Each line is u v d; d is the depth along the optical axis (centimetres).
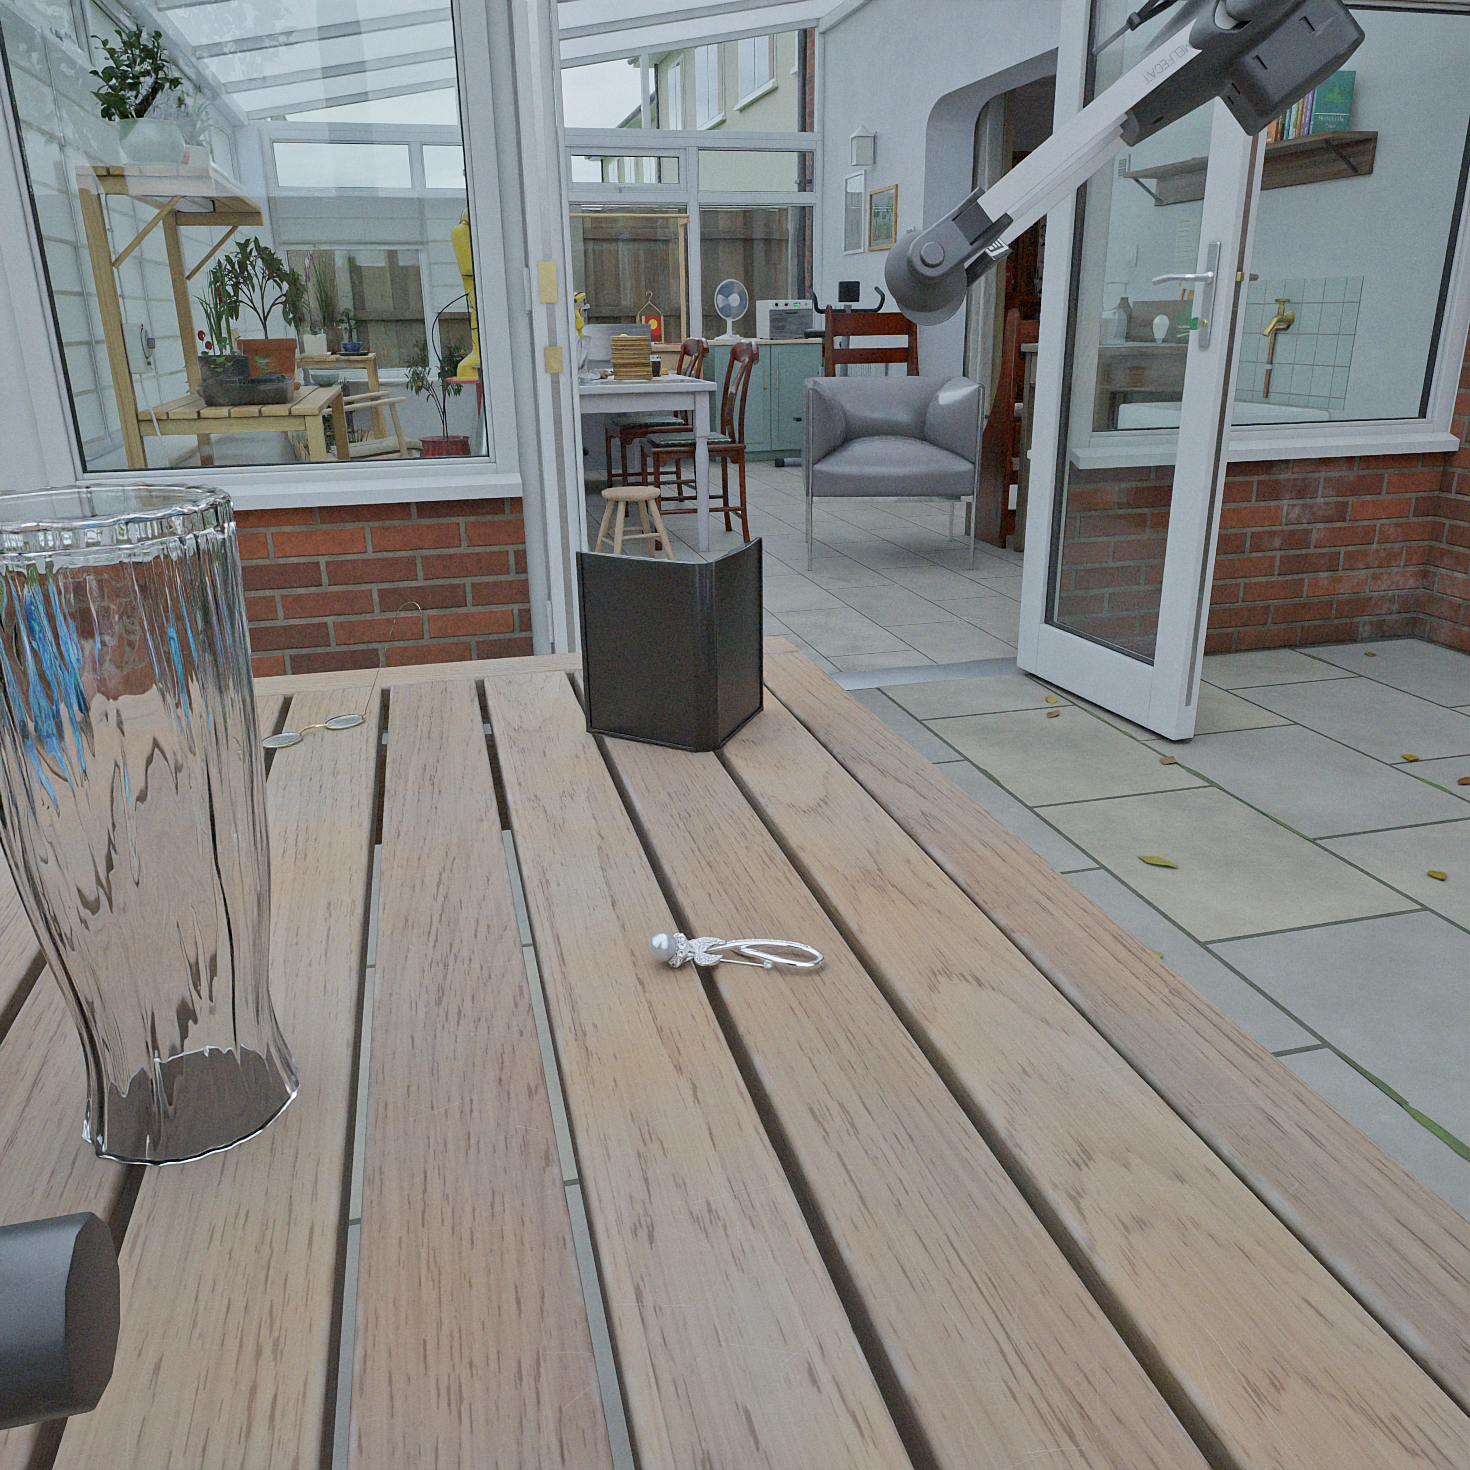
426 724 78.1
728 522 576.9
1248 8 53.4
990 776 268.2
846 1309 33.9
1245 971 188.3
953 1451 27.8
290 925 52.3
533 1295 32.4
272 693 85.1
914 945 49.9
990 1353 30.4
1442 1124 152.5
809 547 483.0
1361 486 354.6
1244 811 248.1
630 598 71.0
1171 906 209.1
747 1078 43.8
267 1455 27.9
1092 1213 35.0
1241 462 341.9
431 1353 30.6
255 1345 30.9
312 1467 27.6
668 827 61.9
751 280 1000.1
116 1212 36.3
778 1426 28.4
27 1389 14.2
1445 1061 165.2
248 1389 29.6
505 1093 40.8
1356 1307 31.5
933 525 585.8
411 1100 40.5
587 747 73.4
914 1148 37.9
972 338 735.0
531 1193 36.2
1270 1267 32.9
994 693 326.9
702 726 71.6
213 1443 28.2
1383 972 187.5
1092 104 54.7
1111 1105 39.7
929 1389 29.4
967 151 695.1
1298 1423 28.3
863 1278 32.8
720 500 674.4
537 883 55.8
